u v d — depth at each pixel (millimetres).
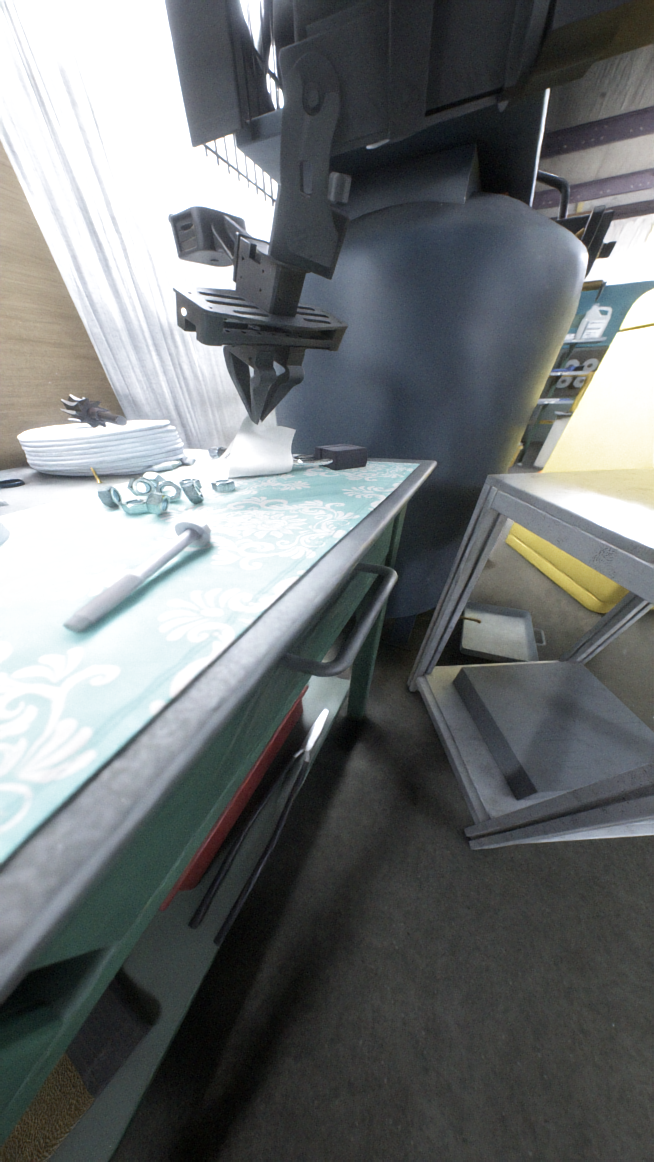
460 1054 461
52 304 397
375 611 225
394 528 408
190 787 143
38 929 56
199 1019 493
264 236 935
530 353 529
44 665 106
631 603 724
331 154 173
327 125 162
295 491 278
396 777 790
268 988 517
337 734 892
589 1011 490
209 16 321
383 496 258
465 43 148
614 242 605
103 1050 372
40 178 509
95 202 577
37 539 200
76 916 102
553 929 564
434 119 164
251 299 247
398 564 833
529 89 169
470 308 458
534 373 565
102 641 116
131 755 81
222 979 526
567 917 576
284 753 679
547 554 1561
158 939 453
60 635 119
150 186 645
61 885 60
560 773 588
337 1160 400
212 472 352
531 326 494
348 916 585
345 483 296
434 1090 438
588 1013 488
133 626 123
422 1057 460
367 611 224
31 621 127
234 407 1043
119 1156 406
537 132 384
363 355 517
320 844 678
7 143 469
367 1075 449
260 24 350
